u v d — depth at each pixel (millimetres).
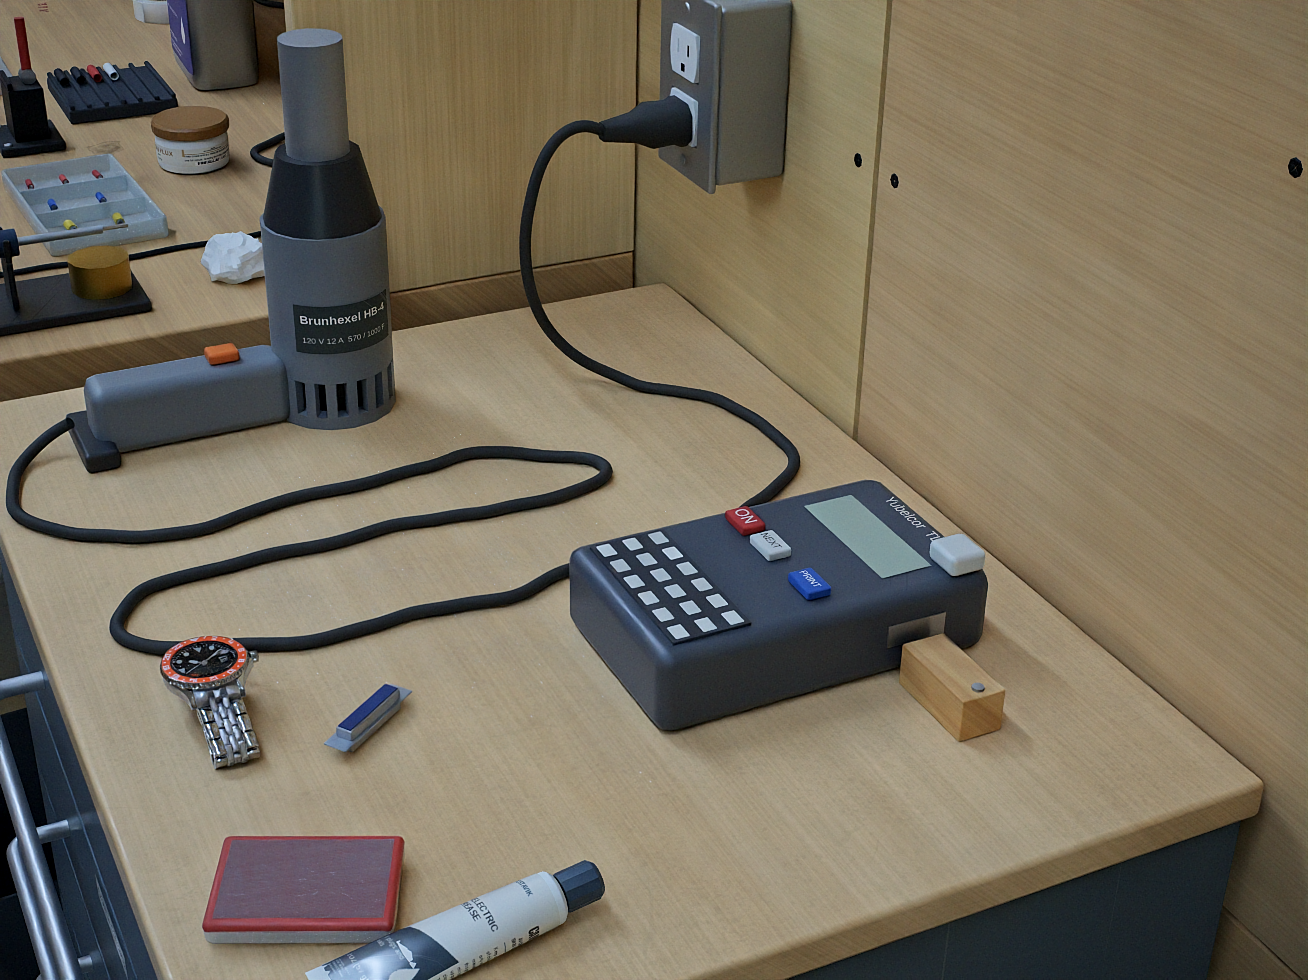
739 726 885
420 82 1240
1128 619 936
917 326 1056
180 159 1480
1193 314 847
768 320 1212
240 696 866
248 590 977
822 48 1084
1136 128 856
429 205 1284
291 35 1051
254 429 1128
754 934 765
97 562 997
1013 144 942
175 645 884
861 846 813
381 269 1104
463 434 1127
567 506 1057
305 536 1024
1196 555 879
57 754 1086
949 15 968
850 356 1127
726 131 1121
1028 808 837
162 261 1342
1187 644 899
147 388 1085
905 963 807
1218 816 851
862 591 904
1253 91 785
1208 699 893
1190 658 899
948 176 999
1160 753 873
